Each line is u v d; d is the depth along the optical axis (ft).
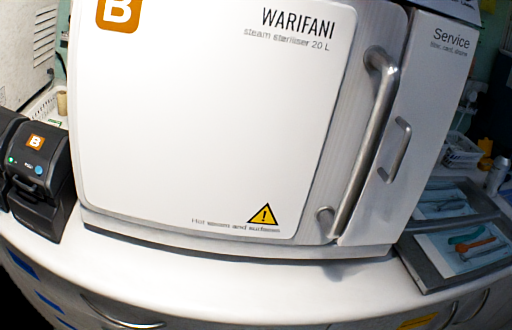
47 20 2.182
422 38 1.221
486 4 3.423
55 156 1.161
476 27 3.483
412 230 1.947
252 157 1.213
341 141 1.288
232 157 1.199
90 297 1.029
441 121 1.351
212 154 1.180
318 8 1.105
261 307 1.188
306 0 1.090
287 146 1.227
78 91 1.012
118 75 1.032
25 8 1.716
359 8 1.152
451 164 3.127
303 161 1.259
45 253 0.912
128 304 0.988
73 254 1.037
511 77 3.277
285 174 1.261
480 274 1.455
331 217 1.317
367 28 1.178
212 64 1.090
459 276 1.491
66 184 1.254
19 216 0.939
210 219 1.262
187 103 1.110
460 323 1.678
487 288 1.649
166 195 1.194
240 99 1.142
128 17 0.986
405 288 1.432
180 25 1.033
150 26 1.012
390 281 1.486
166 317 1.125
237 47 1.090
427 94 1.296
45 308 1.060
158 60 1.049
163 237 1.297
